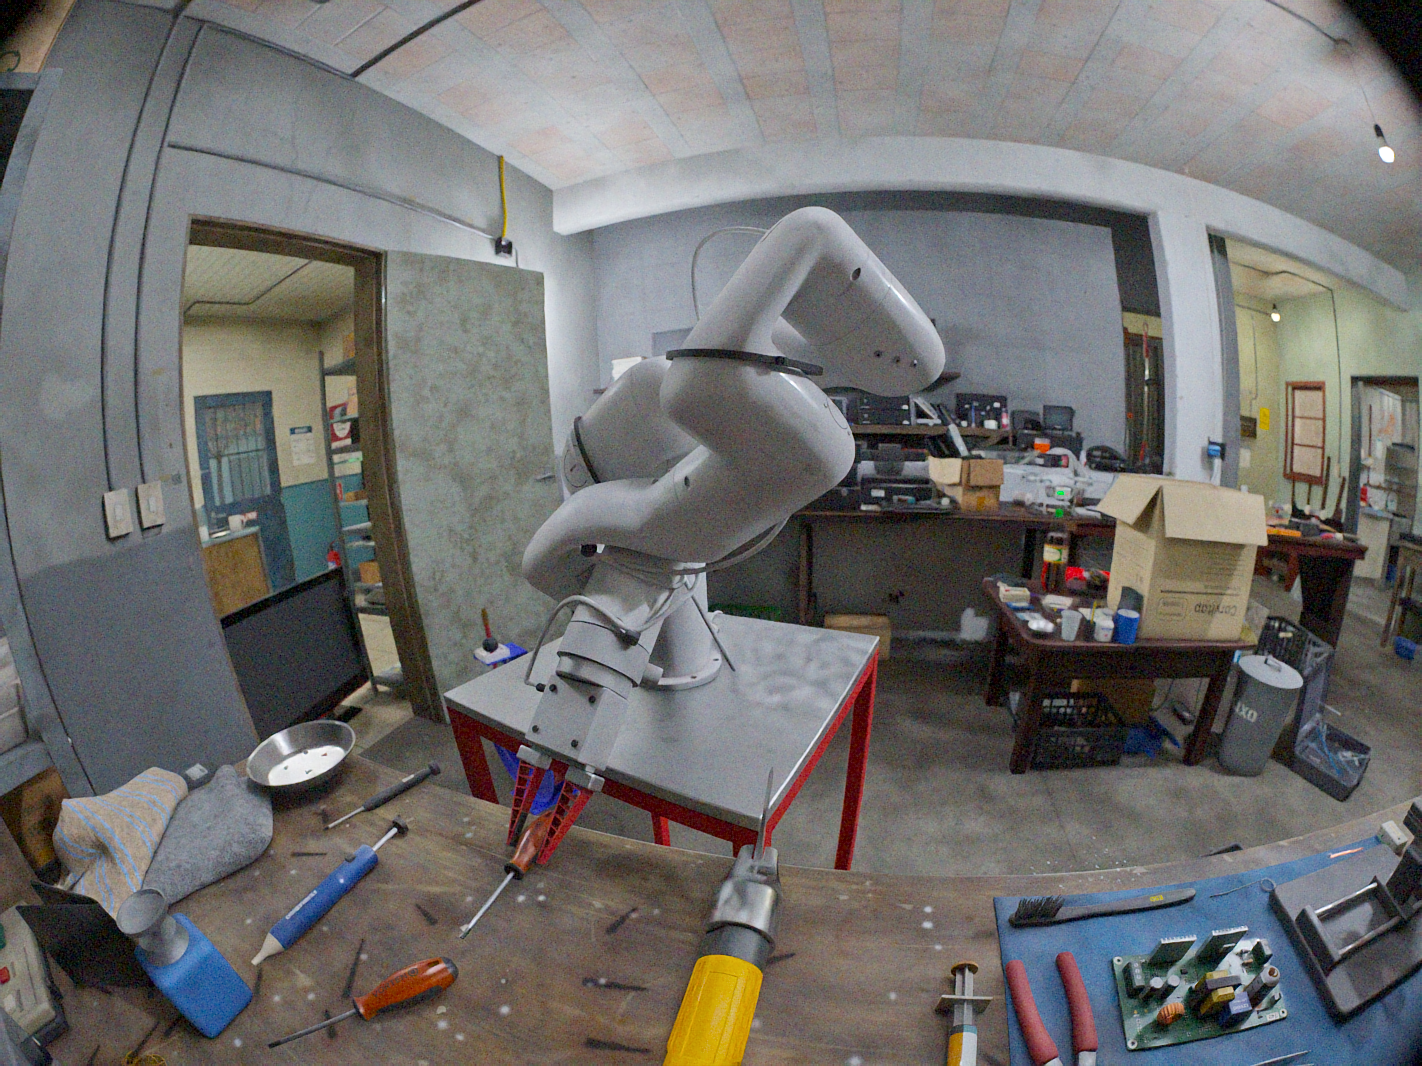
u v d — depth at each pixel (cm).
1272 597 266.5
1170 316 184.3
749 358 28.9
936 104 165.5
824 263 28.9
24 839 34.1
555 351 295.0
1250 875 20.7
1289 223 120.2
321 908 28.2
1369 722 98.2
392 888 32.8
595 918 31.8
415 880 34.0
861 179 218.2
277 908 27.9
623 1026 23.3
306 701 198.6
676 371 31.5
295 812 39.9
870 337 32.4
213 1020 15.4
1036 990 20.8
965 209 247.0
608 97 173.6
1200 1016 13.0
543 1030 22.6
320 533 460.3
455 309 191.6
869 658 67.3
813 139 217.0
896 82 153.8
